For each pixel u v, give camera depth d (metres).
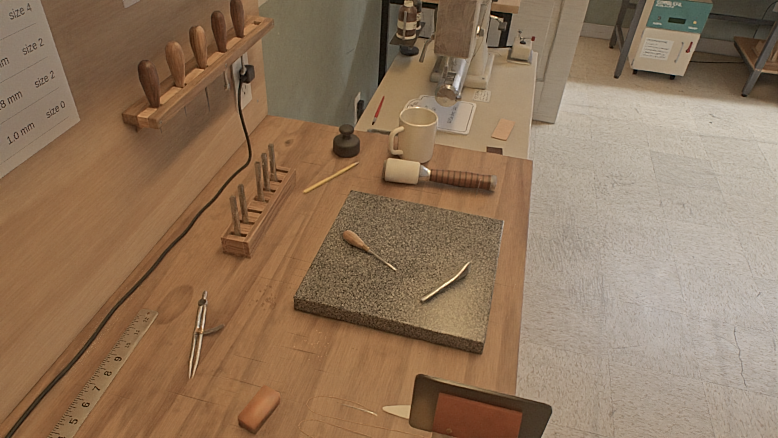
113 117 0.815
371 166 1.215
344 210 1.042
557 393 1.825
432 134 1.194
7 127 0.638
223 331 0.852
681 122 3.297
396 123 1.646
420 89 1.824
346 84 2.087
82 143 0.763
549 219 2.529
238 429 0.730
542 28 2.913
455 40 1.411
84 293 0.828
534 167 2.853
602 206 2.623
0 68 0.614
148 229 0.960
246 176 1.165
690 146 3.087
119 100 0.821
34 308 0.736
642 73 3.813
